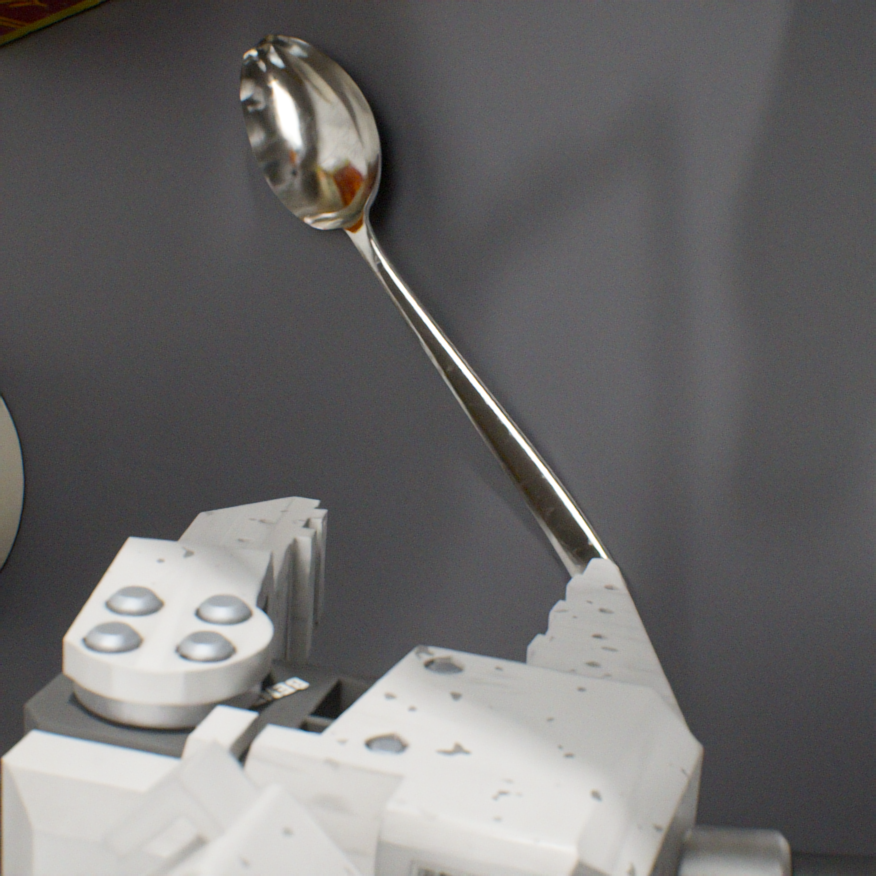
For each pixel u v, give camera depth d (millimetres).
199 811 184
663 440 420
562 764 221
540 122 434
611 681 240
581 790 216
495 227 439
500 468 438
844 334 402
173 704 230
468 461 442
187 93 478
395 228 451
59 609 494
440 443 445
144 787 222
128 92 486
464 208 443
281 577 285
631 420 424
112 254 488
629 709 234
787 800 407
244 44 471
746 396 412
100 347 489
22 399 500
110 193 488
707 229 416
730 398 413
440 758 221
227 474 471
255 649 235
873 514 399
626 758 225
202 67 476
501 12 439
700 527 416
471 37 443
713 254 415
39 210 498
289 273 464
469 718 230
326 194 454
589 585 292
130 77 486
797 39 408
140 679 229
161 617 241
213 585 250
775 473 409
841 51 403
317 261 460
